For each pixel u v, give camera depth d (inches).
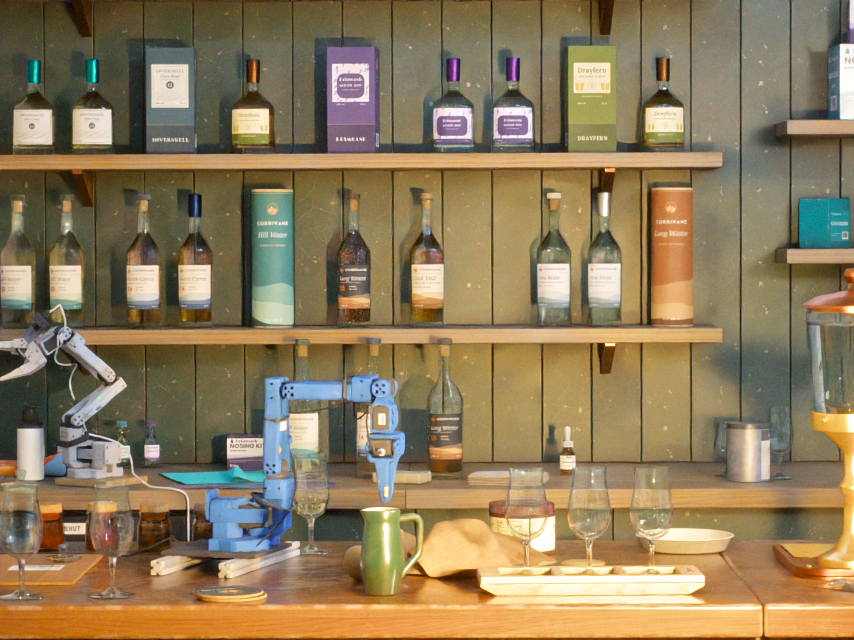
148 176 217.89
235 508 141.36
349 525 197.24
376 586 129.62
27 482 200.68
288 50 217.48
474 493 195.51
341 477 205.42
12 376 197.31
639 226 217.70
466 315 218.03
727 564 141.92
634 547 149.46
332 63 211.53
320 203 217.85
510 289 217.94
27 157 209.57
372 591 129.79
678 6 217.12
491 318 218.04
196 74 215.43
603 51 211.25
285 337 209.85
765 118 217.34
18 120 211.51
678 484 198.68
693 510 197.00
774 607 126.52
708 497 195.38
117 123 217.78
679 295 212.07
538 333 209.68
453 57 217.39
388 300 218.05
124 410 218.50
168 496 195.69
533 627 126.61
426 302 211.34
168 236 218.03
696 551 146.02
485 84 217.44
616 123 217.45
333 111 211.64
